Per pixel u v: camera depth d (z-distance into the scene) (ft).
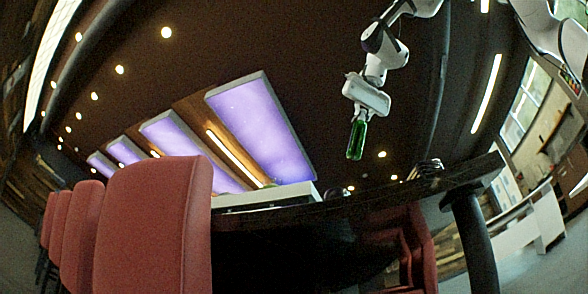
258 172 14.783
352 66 8.560
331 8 6.601
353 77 2.137
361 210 1.014
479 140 13.039
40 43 2.734
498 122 10.081
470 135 12.469
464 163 0.917
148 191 1.139
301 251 1.748
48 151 10.867
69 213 1.480
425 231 1.687
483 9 5.032
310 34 7.439
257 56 8.111
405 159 14.376
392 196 0.995
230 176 13.388
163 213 1.048
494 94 9.230
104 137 11.382
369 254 2.376
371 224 1.174
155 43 7.048
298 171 13.094
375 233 1.390
